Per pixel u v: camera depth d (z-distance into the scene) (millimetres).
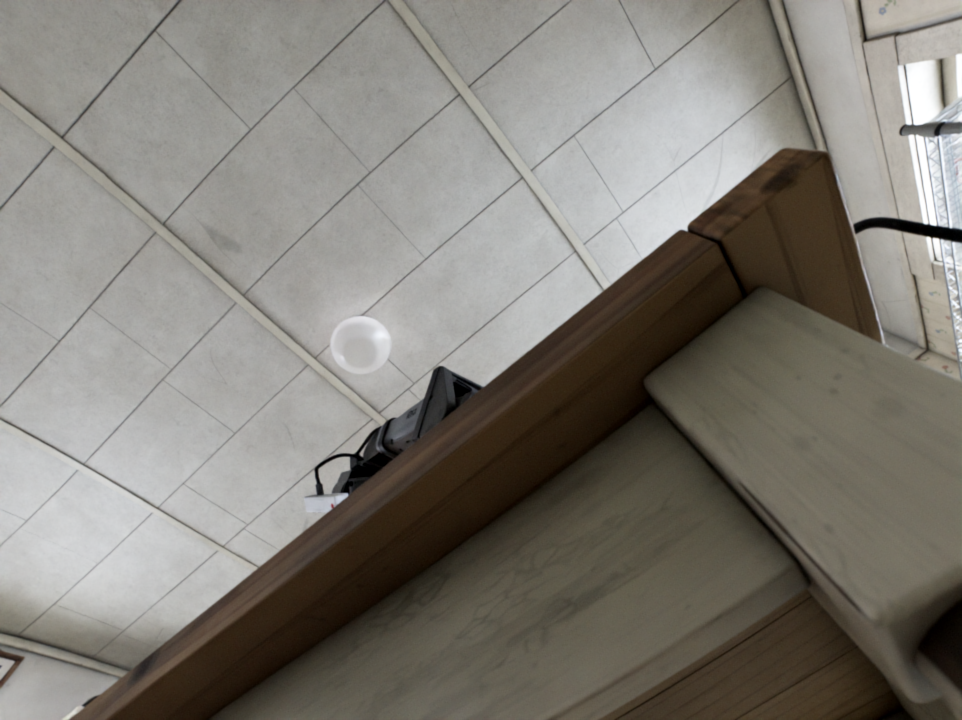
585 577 216
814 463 163
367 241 1980
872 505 143
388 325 2171
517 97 1823
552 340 260
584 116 1902
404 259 2046
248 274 1942
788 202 220
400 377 2301
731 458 187
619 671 177
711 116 1990
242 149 1719
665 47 1825
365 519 262
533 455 262
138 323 1935
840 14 1632
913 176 1796
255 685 315
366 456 835
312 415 2306
